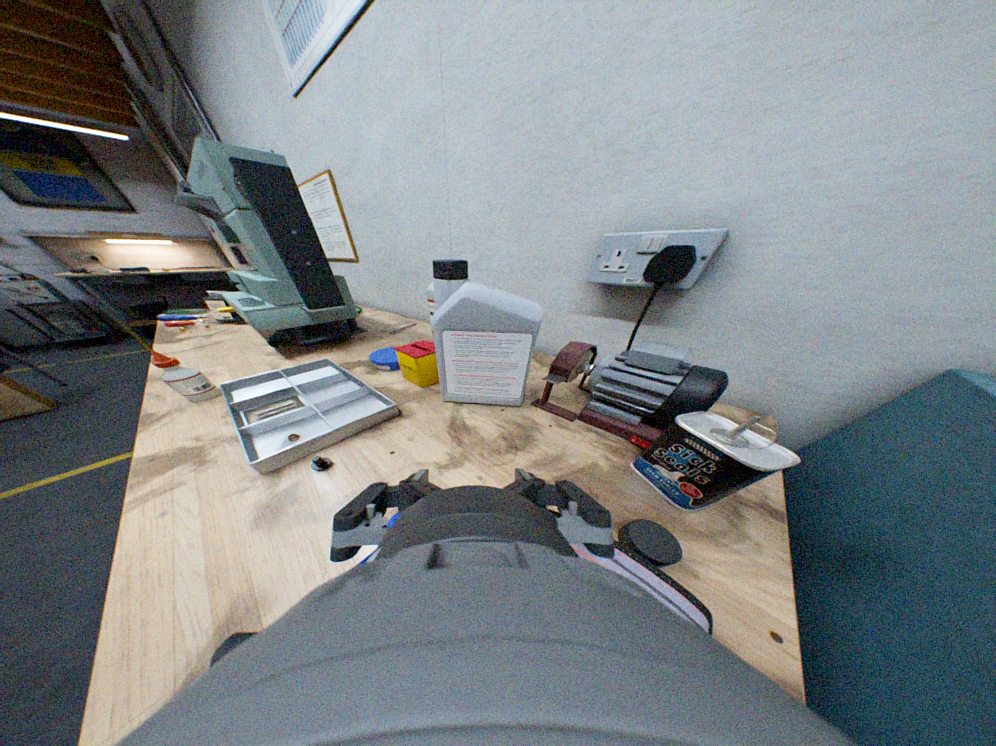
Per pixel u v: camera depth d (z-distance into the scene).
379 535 0.112
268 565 0.192
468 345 0.313
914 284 0.243
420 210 0.613
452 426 0.346
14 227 2.308
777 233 0.280
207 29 0.794
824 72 0.217
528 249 0.483
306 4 0.507
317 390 0.430
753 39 0.230
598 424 0.337
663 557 0.180
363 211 0.769
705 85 0.259
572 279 0.458
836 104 0.221
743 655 0.149
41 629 0.664
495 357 0.322
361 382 0.416
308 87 0.638
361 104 0.558
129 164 2.524
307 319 0.544
